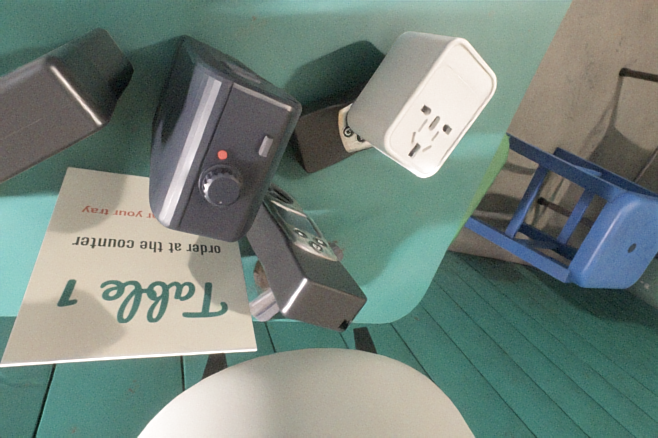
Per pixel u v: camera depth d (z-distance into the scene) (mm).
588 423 796
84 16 213
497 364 868
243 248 314
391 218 358
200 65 130
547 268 1153
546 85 1321
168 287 201
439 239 393
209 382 79
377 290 392
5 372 449
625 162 1674
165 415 76
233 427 63
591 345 1173
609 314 1525
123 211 230
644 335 1452
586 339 1201
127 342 172
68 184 230
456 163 358
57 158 238
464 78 230
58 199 219
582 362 1043
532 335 1078
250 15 243
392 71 245
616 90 1459
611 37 1335
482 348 908
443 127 250
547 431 721
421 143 238
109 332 172
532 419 737
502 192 1470
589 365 1044
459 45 219
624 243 1072
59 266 188
